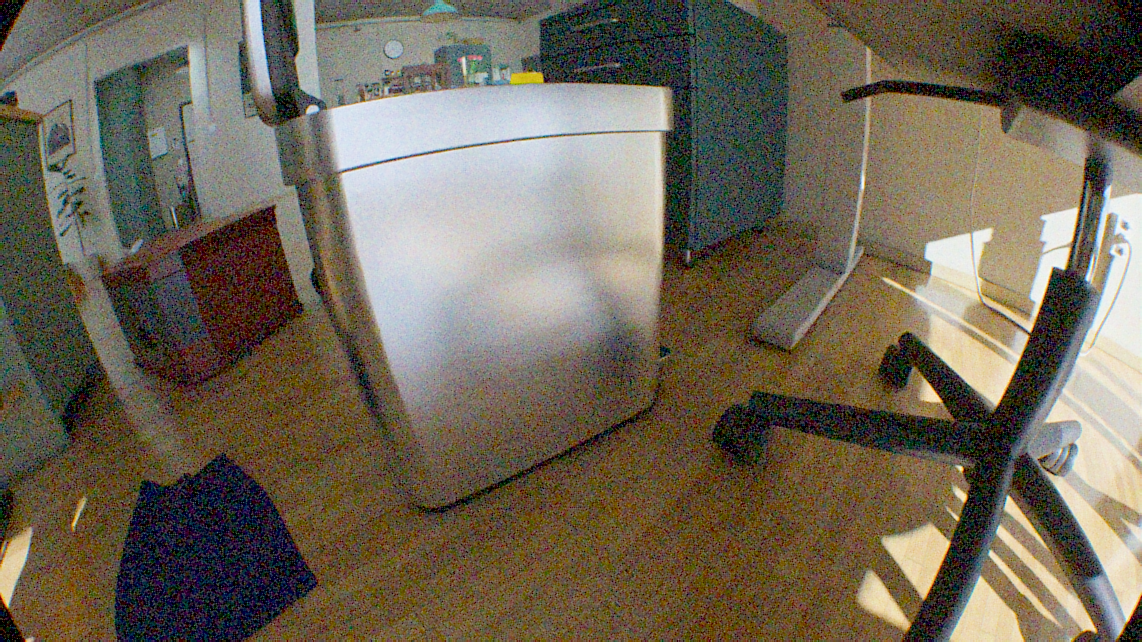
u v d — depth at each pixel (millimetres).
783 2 795
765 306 687
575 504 358
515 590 279
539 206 287
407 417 292
